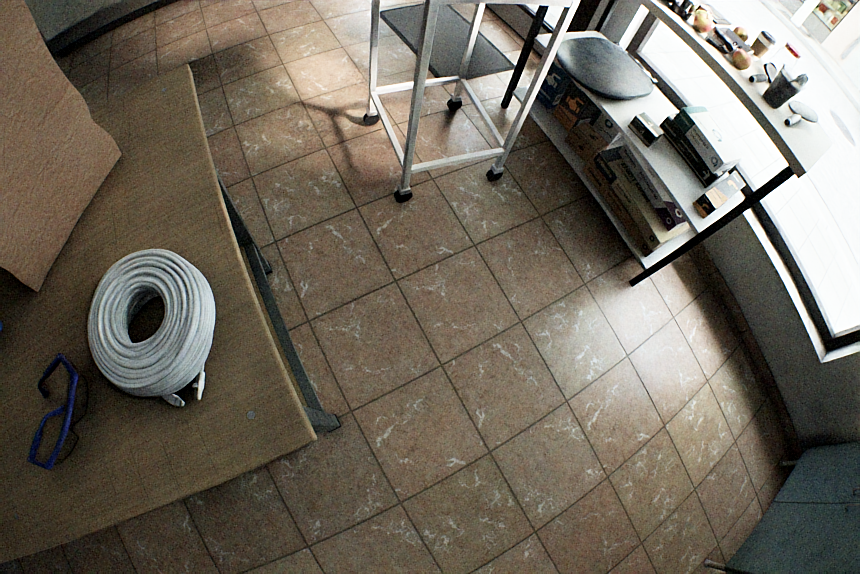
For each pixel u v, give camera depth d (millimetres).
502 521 1114
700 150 1128
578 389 1308
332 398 1192
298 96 1625
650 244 1353
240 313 423
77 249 414
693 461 1255
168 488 338
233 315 421
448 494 1129
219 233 454
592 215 1594
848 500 705
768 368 1383
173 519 958
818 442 1152
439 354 1291
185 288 369
